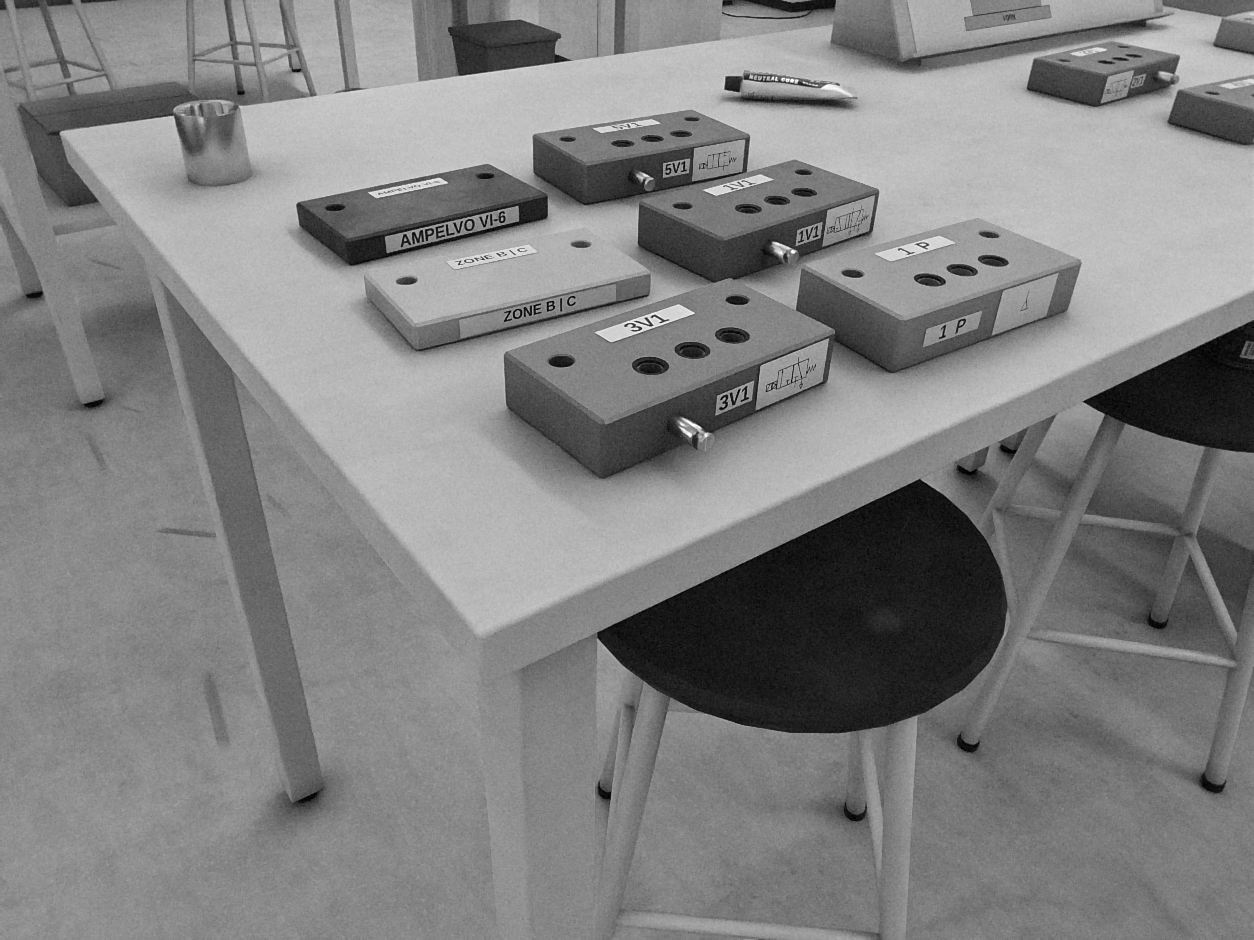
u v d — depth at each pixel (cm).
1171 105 91.2
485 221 61.5
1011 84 95.8
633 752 77.9
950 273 51.5
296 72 386.6
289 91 364.6
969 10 103.0
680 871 111.4
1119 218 67.2
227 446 89.2
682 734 127.2
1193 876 112.7
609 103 86.5
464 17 228.5
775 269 58.7
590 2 368.7
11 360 199.7
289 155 73.0
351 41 338.8
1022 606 116.2
